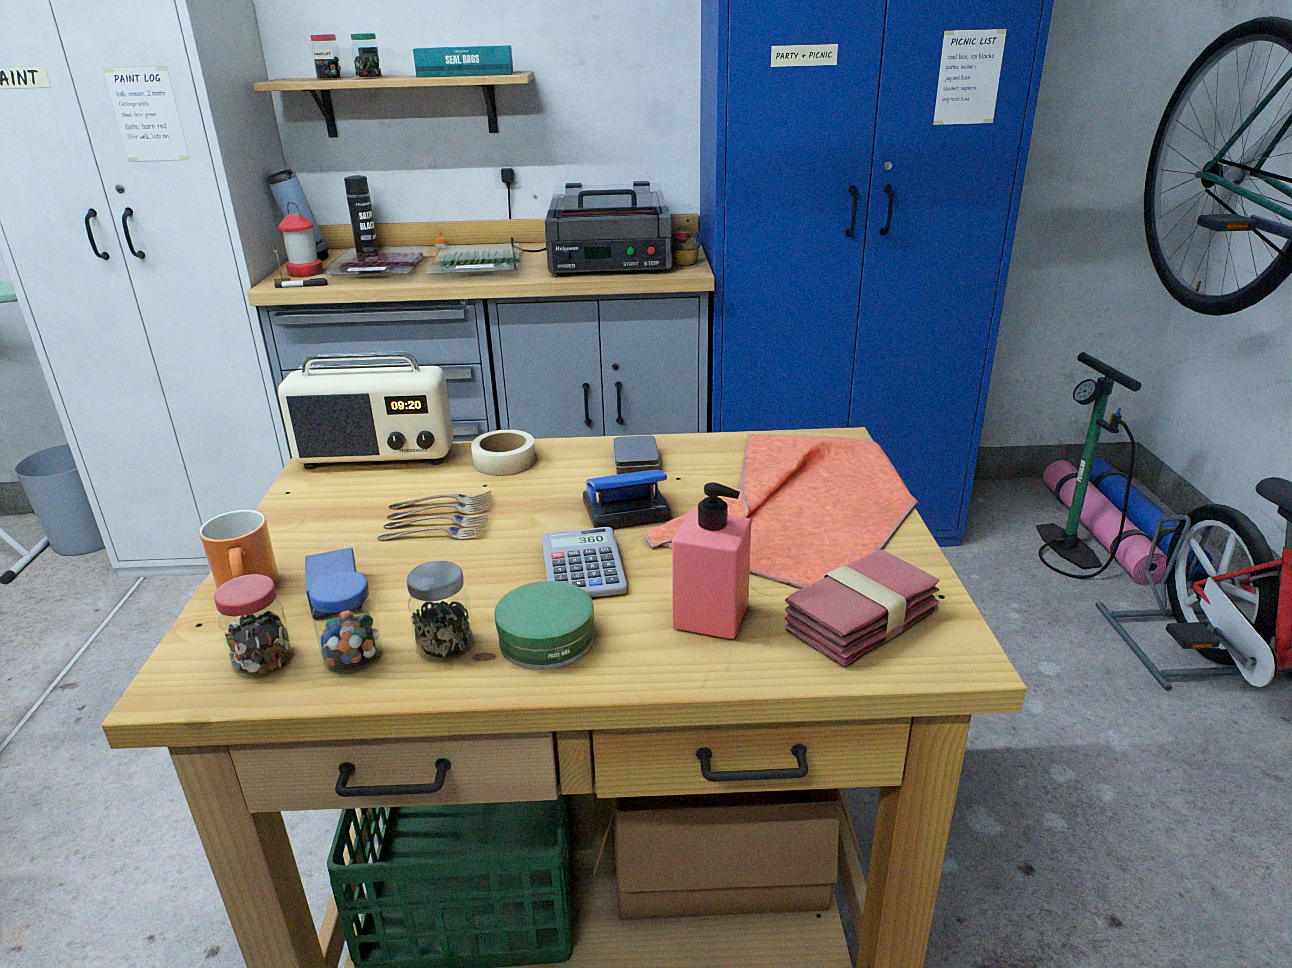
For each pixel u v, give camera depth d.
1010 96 2.230
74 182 2.254
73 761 2.108
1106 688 2.245
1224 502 2.748
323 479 1.464
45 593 2.740
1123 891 1.732
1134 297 2.950
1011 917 1.689
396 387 1.425
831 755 1.044
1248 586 2.254
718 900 1.423
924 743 1.051
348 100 2.601
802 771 1.003
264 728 0.970
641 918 1.438
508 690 0.994
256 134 2.463
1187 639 2.128
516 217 2.769
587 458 1.510
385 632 1.094
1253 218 1.984
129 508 2.687
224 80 2.271
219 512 2.703
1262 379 2.566
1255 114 2.024
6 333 2.888
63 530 2.877
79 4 2.074
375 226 2.745
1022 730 2.123
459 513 1.353
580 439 1.578
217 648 1.074
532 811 1.630
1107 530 2.757
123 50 2.121
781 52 2.166
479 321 2.443
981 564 2.757
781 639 1.063
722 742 1.030
